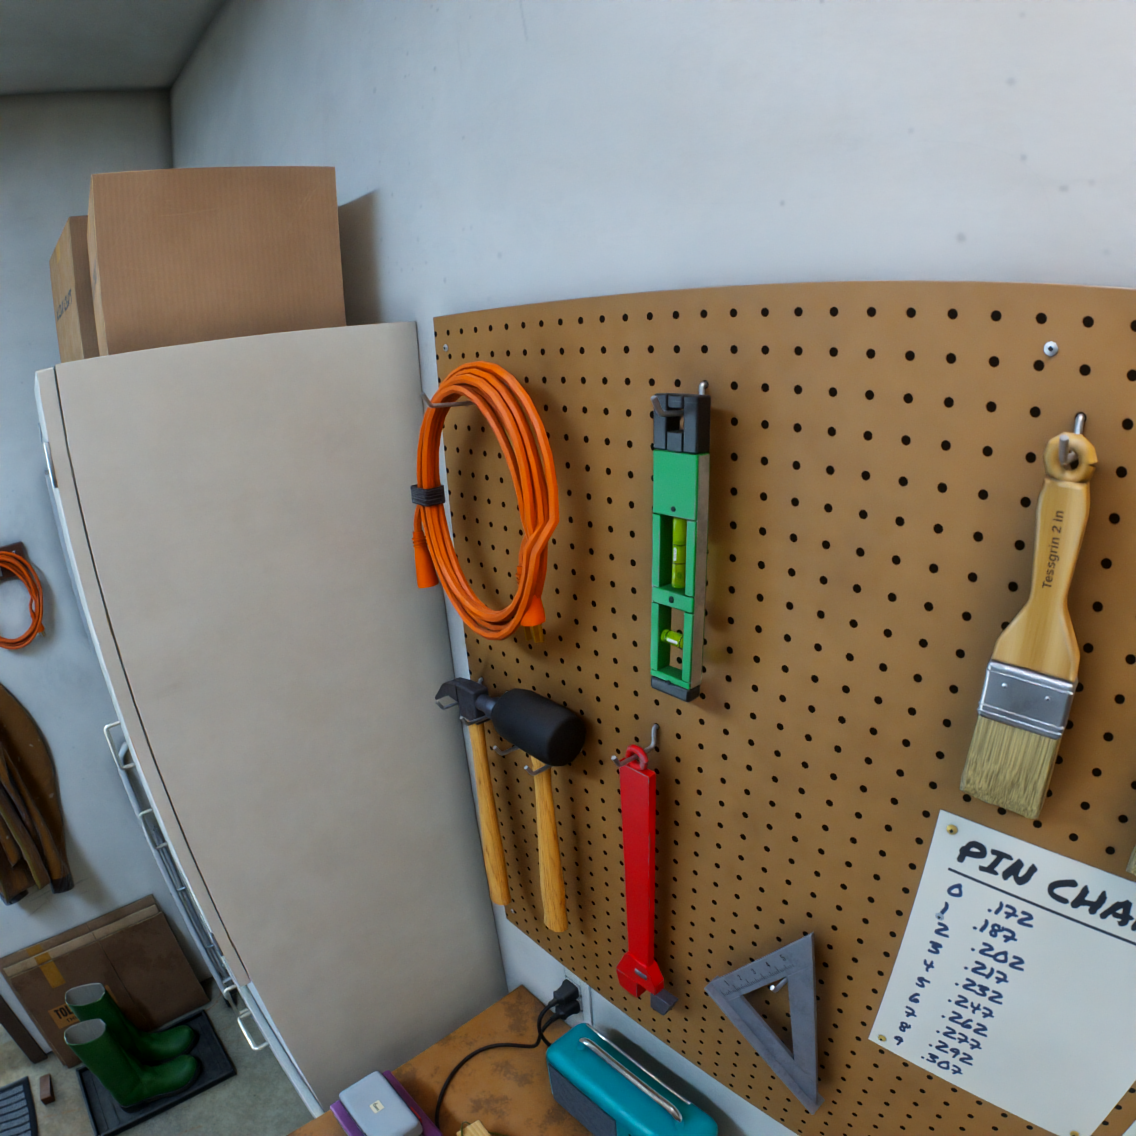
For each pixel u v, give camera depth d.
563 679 0.705
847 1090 0.557
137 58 1.142
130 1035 1.567
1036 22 0.264
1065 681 0.318
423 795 0.928
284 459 0.696
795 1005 0.547
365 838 0.872
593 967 0.844
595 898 0.786
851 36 0.340
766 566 0.486
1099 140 0.267
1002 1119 0.429
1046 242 0.308
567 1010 0.935
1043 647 0.322
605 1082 0.772
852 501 0.423
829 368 0.408
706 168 0.447
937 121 0.326
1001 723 0.350
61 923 1.593
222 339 0.618
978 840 0.409
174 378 0.593
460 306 0.699
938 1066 0.469
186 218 0.616
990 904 0.410
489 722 0.846
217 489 0.651
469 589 0.704
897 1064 0.504
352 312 0.878
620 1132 0.734
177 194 0.602
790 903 0.554
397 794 0.896
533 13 0.509
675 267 0.494
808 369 0.419
